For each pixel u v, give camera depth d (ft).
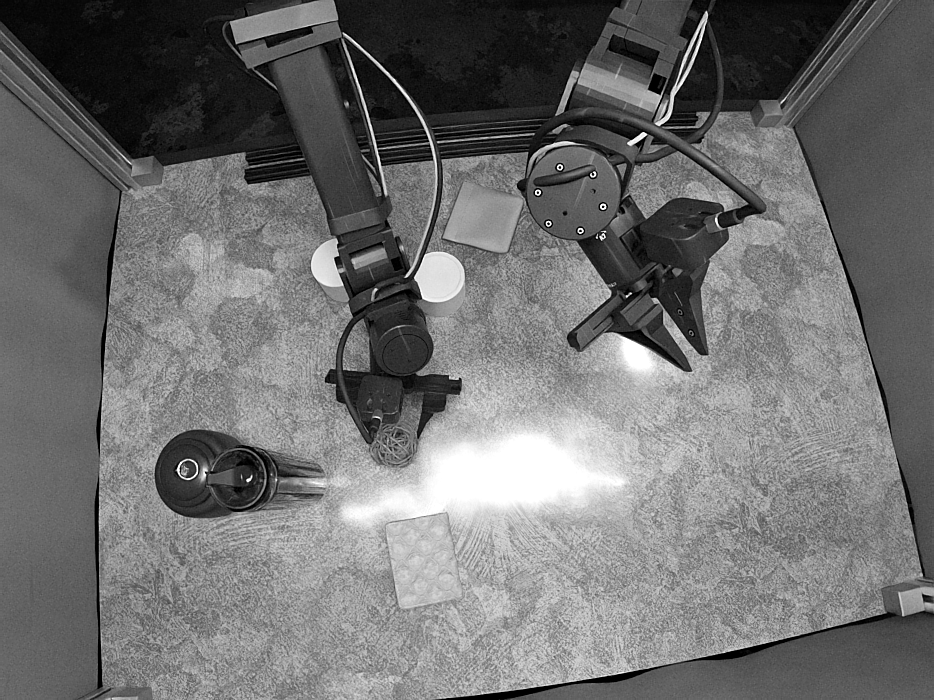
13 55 1.769
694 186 2.736
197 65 6.591
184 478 1.927
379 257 1.749
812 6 7.032
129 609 2.161
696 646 2.149
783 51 6.755
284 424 2.393
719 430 2.399
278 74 1.335
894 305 2.318
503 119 2.752
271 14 1.237
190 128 6.307
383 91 6.436
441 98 6.406
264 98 6.420
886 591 2.165
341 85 6.466
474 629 2.172
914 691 1.463
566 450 2.374
